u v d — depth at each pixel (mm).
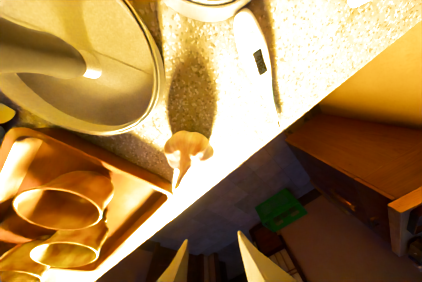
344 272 1155
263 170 1427
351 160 682
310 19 111
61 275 237
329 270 1221
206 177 180
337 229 1362
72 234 134
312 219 1564
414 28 394
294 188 1695
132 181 155
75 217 125
